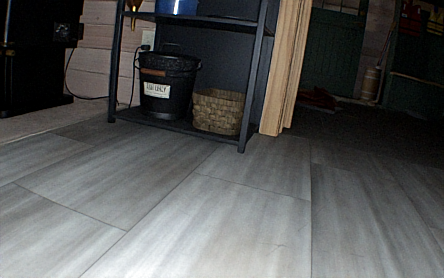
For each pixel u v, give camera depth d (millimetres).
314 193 738
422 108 3331
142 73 1072
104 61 1404
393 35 3482
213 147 981
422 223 632
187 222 539
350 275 439
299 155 1030
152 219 530
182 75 1056
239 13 1157
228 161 876
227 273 421
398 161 1145
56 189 567
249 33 1144
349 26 3558
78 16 1170
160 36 1275
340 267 459
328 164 979
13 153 688
